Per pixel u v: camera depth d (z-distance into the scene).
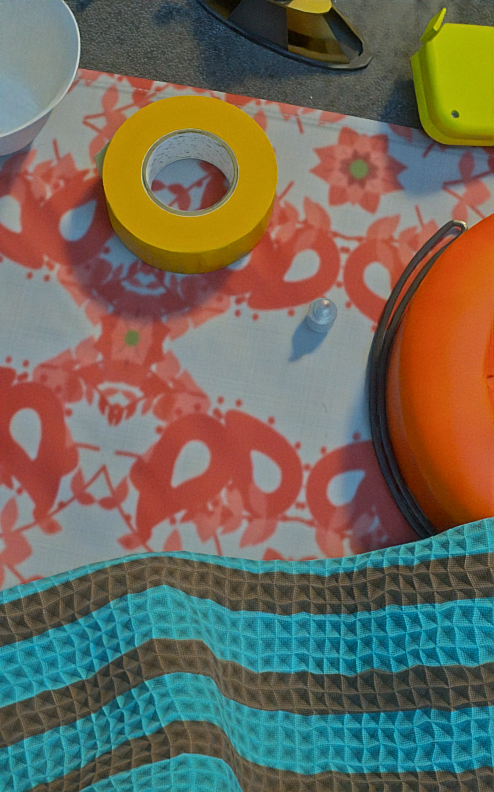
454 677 0.382
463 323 0.421
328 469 0.445
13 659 0.408
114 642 0.403
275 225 0.468
